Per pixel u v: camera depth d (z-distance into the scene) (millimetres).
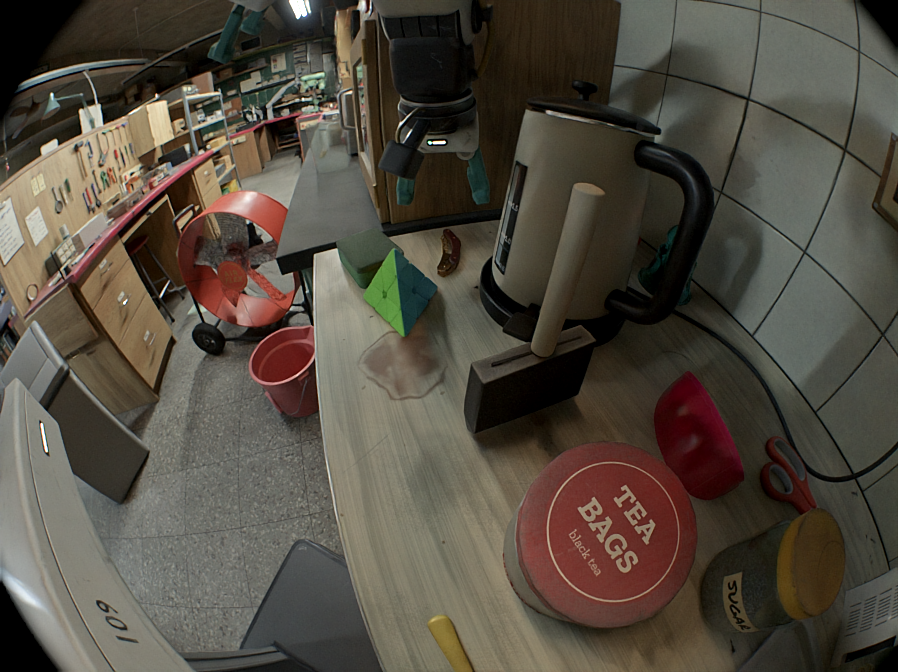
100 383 888
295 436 1130
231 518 863
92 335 716
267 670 320
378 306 339
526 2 281
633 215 235
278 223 1127
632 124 179
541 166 225
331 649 480
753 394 277
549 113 196
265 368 1143
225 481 956
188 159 1815
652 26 275
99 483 627
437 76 180
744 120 242
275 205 1147
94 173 833
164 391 1200
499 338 324
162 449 986
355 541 187
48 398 405
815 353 247
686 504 140
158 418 1088
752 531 175
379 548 185
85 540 63
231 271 1141
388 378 285
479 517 205
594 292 278
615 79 406
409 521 200
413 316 330
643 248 486
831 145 140
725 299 379
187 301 1717
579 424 258
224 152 4441
